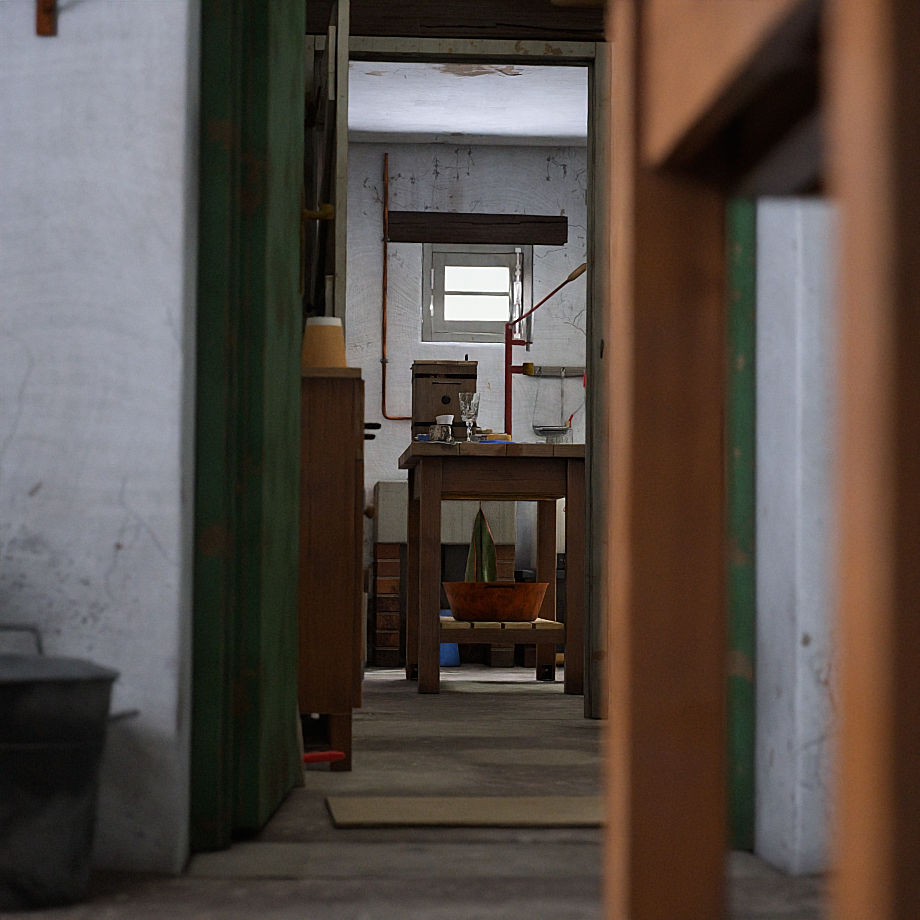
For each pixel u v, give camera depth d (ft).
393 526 31.934
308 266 21.271
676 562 4.687
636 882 4.651
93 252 10.254
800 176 4.552
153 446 10.228
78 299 10.239
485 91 30.160
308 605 15.484
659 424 4.698
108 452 10.213
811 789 10.362
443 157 33.902
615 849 4.711
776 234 10.949
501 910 9.225
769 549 11.020
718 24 3.908
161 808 10.158
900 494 2.592
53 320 10.225
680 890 4.657
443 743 18.061
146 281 10.265
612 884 4.750
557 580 33.715
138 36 10.311
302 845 11.394
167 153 10.298
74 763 9.197
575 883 10.041
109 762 10.148
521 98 30.595
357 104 31.154
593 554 21.329
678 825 4.662
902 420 2.596
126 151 10.286
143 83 10.304
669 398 4.702
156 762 10.165
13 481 10.176
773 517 10.938
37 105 10.267
